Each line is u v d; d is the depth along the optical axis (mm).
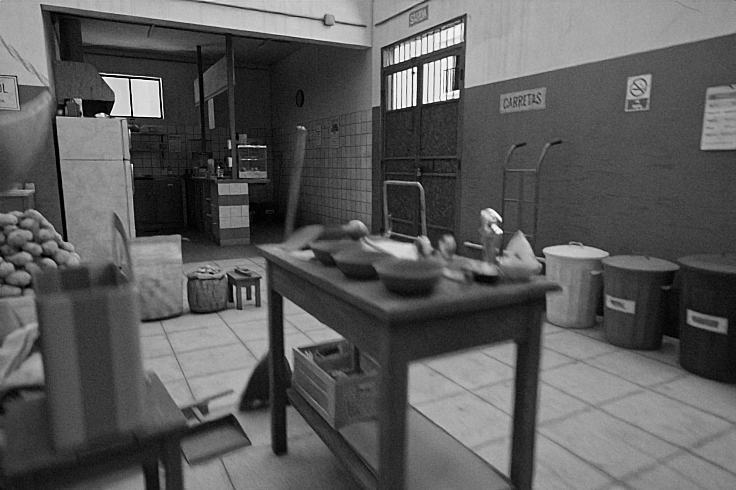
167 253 3542
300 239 1799
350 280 1273
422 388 2459
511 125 4258
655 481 1737
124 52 8389
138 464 1018
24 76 4568
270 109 9708
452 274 1307
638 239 3338
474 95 4634
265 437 2015
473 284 1231
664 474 1776
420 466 1374
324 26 5856
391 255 1338
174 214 8634
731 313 2442
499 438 2009
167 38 7581
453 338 1153
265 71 9556
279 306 1810
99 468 976
